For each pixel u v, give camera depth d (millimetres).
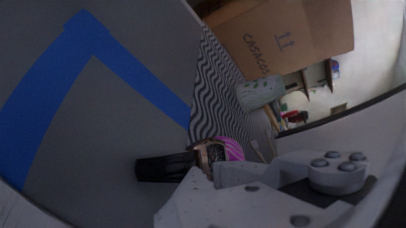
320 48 874
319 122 565
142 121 161
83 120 114
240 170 81
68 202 83
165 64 220
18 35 84
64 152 95
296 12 758
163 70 213
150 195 137
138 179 121
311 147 551
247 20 858
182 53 264
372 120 411
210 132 252
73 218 80
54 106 99
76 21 130
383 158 315
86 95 123
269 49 968
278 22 828
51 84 101
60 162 90
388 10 879
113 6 174
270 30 875
